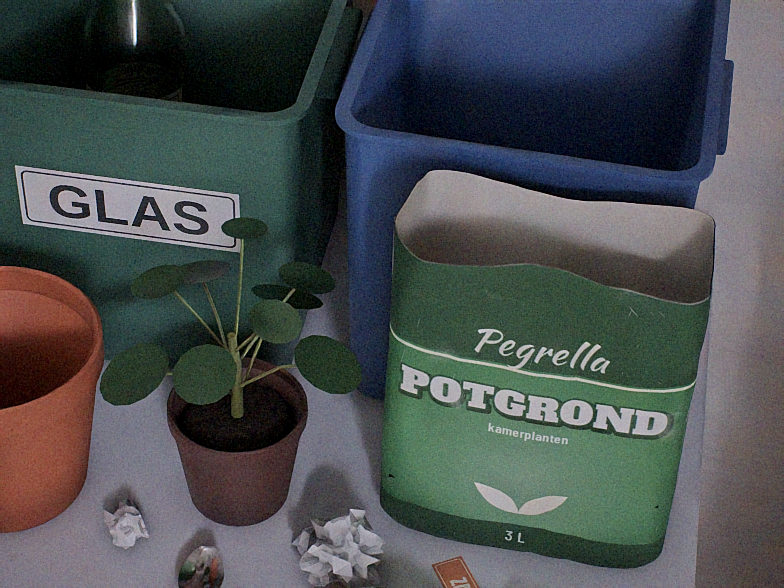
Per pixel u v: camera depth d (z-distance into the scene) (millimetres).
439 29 1291
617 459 1060
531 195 1056
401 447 1099
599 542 1109
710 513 1644
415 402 1068
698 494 1185
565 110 1313
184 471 1137
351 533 1104
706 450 1593
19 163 1144
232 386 1106
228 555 1126
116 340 1240
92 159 1131
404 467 1108
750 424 1563
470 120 1334
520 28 1277
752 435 1571
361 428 1218
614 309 987
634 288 1084
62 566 1114
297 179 1136
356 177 1108
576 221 1059
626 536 1102
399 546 1138
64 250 1190
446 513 1122
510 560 1132
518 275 990
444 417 1068
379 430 1217
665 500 1087
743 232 1430
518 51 1290
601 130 1317
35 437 1069
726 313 1487
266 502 1134
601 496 1082
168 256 1178
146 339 1235
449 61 1306
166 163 1123
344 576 1090
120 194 1147
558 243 1072
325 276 1094
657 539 1110
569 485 1084
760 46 1317
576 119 1316
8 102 1111
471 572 1123
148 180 1135
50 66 1291
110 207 1156
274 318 1028
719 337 1505
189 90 1361
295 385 1135
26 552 1121
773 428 1561
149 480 1173
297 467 1187
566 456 1068
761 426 1562
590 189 1074
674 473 1077
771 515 1631
